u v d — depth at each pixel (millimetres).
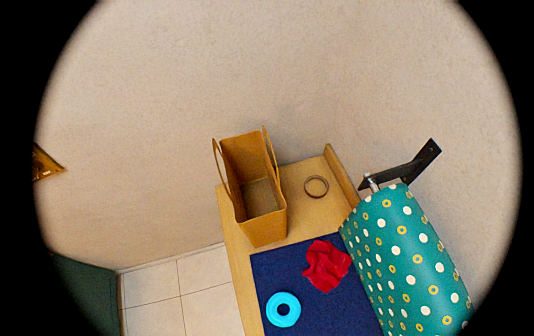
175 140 606
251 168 752
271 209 768
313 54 512
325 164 857
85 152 528
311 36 471
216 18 382
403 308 292
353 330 559
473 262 324
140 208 840
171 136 589
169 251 1371
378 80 460
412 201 326
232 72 489
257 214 761
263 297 618
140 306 1362
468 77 262
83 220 781
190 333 1277
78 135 479
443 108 321
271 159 838
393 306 318
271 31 436
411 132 410
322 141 842
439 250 281
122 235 989
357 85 545
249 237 569
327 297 610
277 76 535
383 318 362
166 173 713
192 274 1477
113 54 368
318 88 609
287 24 433
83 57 347
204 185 846
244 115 609
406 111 406
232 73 491
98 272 1225
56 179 561
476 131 275
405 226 301
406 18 330
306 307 599
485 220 289
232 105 568
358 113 581
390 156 498
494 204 269
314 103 655
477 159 285
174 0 333
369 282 390
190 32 388
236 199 595
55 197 619
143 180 705
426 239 287
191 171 747
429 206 411
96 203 722
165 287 1432
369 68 477
